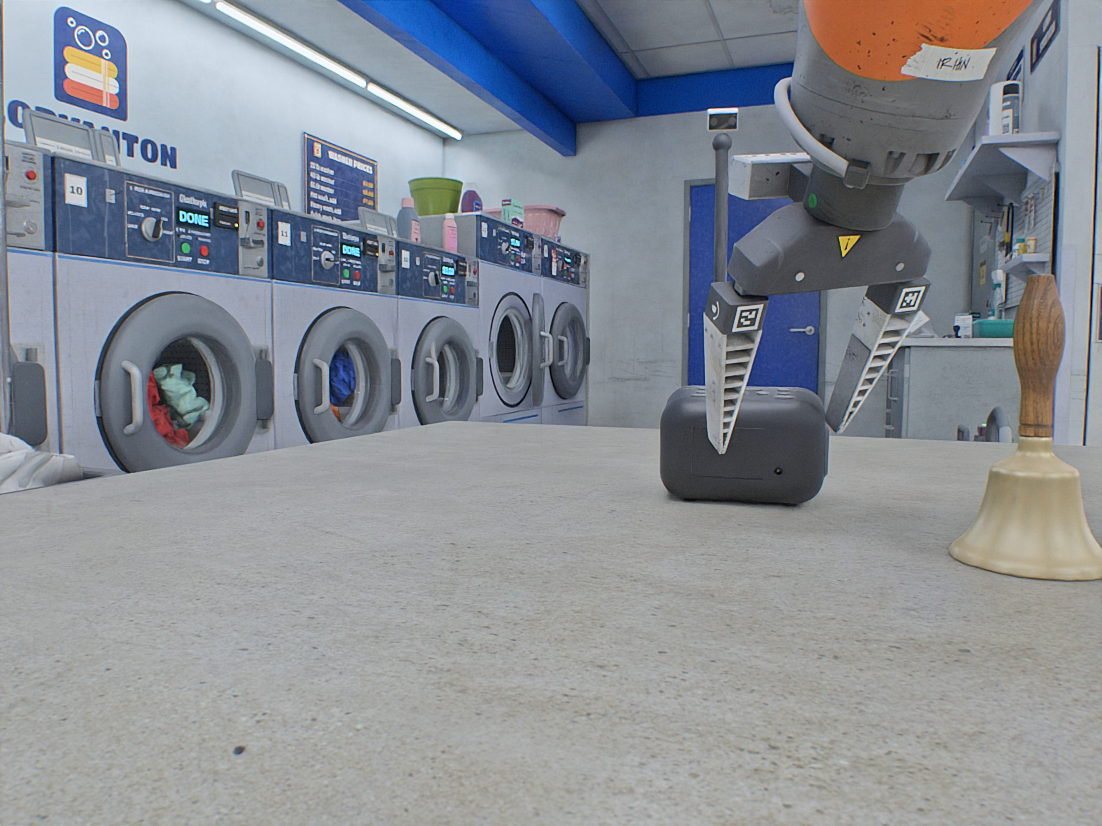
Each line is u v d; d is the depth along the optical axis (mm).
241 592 366
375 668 279
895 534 491
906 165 408
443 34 3928
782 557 436
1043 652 293
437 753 219
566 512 559
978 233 4743
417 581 387
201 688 260
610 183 5805
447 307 3225
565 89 5092
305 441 2398
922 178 5049
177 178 3790
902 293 514
